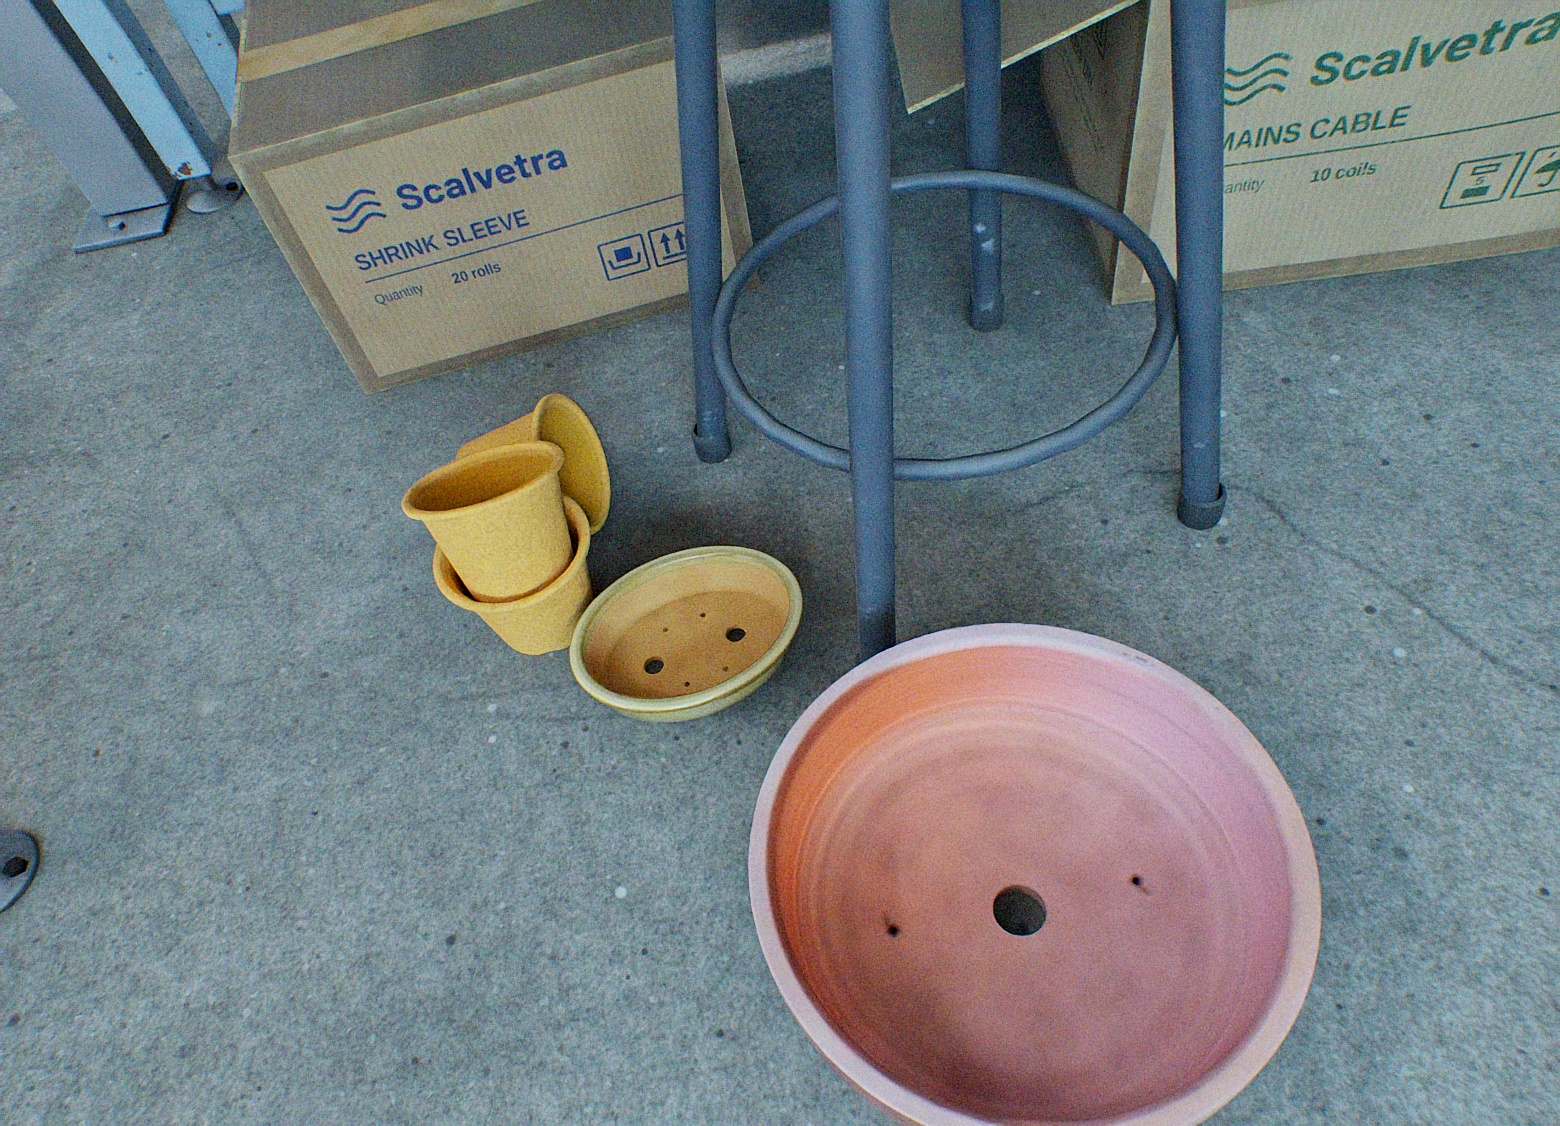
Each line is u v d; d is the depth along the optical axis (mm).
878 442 527
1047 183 687
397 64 781
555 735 679
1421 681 616
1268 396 760
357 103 753
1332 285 817
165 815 686
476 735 688
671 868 615
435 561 678
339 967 609
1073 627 671
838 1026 465
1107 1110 482
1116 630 665
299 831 665
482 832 646
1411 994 521
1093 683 571
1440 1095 496
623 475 807
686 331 896
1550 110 722
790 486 776
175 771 706
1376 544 675
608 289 882
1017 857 569
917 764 602
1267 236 790
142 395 952
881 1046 514
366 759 689
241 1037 593
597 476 792
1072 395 788
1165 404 770
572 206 820
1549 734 588
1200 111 492
